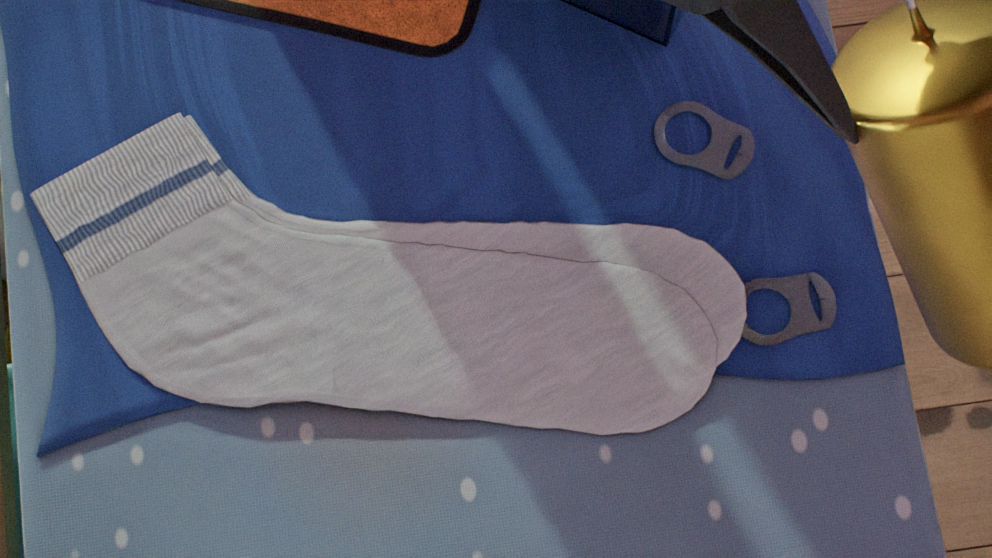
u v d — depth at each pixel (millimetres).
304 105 674
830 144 667
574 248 653
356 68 678
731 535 625
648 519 627
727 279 648
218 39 682
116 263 650
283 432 637
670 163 666
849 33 1658
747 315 647
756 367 642
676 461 633
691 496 630
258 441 636
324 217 660
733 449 635
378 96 675
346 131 670
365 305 645
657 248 653
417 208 661
